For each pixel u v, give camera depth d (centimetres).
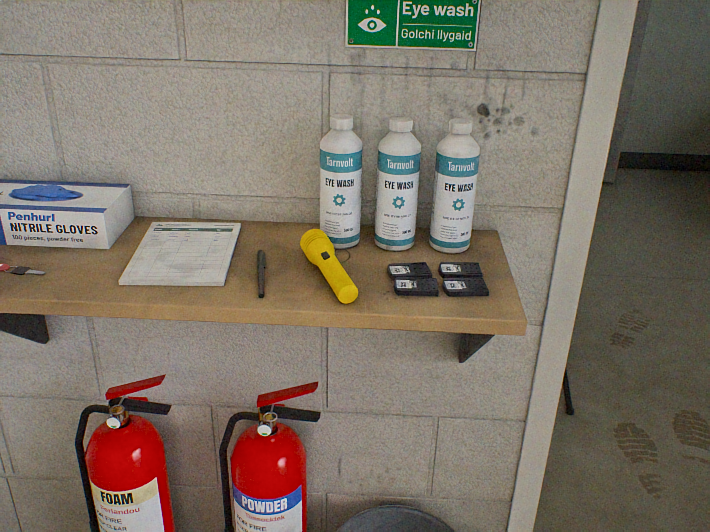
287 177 117.2
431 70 108.3
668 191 380.4
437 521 144.4
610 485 184.3
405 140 104.0
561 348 129.5
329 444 143.8
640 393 219.9
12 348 136.1
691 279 289.4
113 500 130.9
